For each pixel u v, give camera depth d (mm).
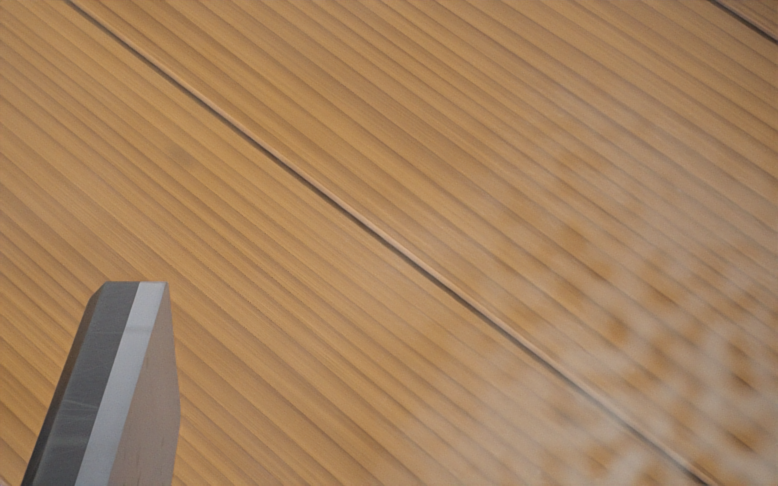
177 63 382
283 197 363
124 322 193
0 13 393
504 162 362
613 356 340
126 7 390
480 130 366
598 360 340
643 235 351
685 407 333
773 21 371
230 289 355
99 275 359
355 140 368
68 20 390
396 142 367
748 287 343
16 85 384
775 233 348
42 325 355
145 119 376
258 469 336
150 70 382
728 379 335
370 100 372
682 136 361
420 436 336
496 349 343
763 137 359
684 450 329
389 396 341
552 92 369
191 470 338
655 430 332
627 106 365
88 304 200
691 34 372
